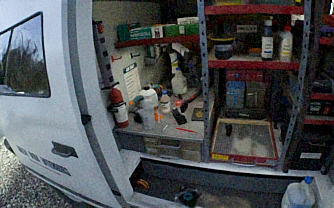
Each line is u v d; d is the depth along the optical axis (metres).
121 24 1.265
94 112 0.835
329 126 0.921
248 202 1.016
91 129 0.843
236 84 1.404
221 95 1.901
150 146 1.231
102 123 0.894
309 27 0.607
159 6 1.860
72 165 0.869
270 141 1.151
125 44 1.184
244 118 1.447
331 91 0.697
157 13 1.828
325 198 0.706
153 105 1.396
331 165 0.820
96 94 0.842
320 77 0.762
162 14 1.904
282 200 0.932
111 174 0.978
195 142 1.083
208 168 1.114
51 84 0.670
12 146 1.233
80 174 0.885
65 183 1.068
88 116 0.803
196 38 1.016
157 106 1.429
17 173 2.142
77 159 0.812
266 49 0.746
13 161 2.393
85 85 0.769
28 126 0.887
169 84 1.919
